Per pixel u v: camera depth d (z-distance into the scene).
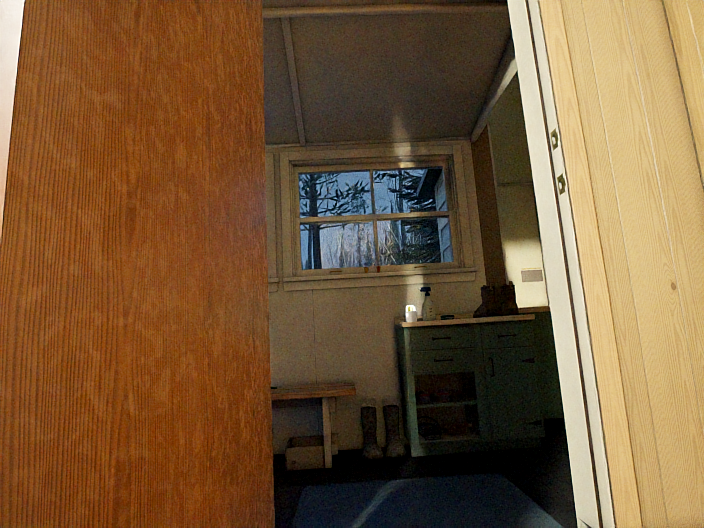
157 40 0.585
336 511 1.847
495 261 3.216
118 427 0.439
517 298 4.329
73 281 0.385
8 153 0.319
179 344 0.600
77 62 0.407
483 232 3.252
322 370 3.042
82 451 0.381
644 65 1.371
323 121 3.108
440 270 3.145
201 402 0.666
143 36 0.545
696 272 1.257
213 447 0.703
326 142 3.319
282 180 3.256
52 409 0.348
